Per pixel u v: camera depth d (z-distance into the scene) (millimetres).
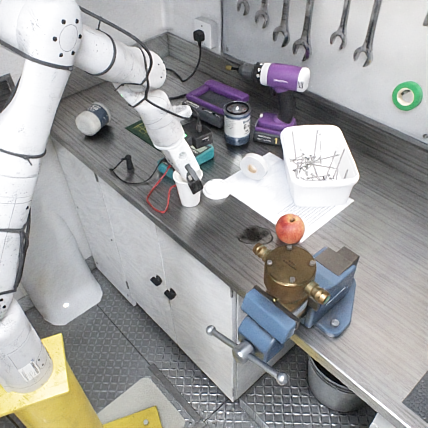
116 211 1513
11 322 764
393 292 966
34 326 1966
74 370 1815
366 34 1073
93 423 1102
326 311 902
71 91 1595
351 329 905
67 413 965
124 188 1234
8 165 593
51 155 1697
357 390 831
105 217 1645
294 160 1266
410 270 1007
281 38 1350
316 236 1088
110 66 722
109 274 2062
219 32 1545
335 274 872
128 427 1636
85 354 1864
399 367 845
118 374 1797
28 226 742
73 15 551
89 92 1614
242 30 1432
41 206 1787
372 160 1291
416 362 852
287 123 1308
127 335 1921
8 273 678
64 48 562
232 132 1317
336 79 1256
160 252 1397
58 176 1768
